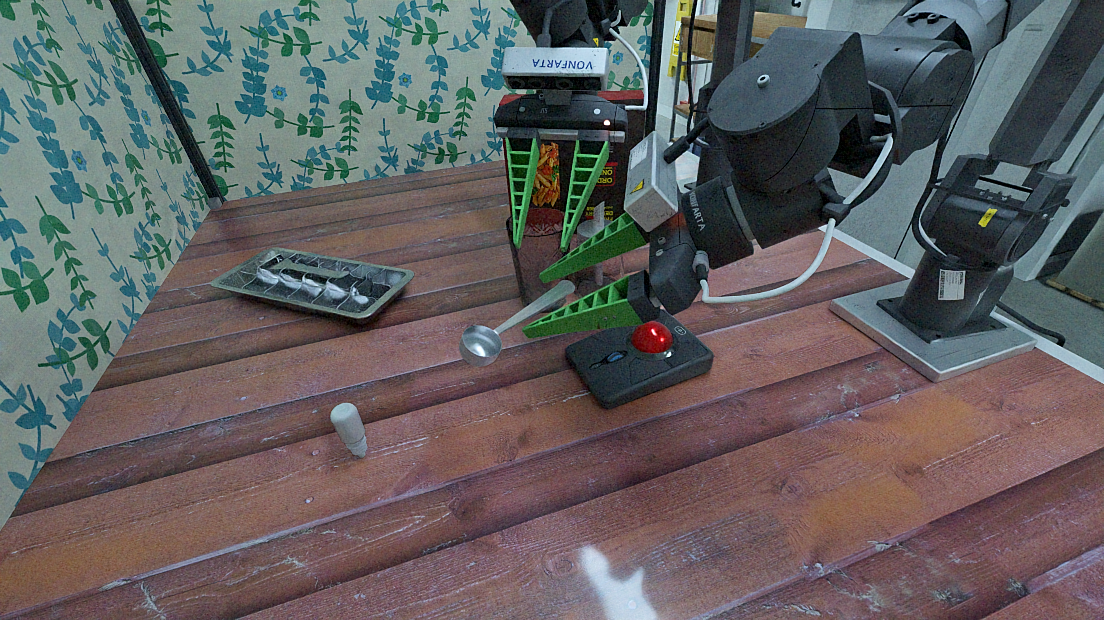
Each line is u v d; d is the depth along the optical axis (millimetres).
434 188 999
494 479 419
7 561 377
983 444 427
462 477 422
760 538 366
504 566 357
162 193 787
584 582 346
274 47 877
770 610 325
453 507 399
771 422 457
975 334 520
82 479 438
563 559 360
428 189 996
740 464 421
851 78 248
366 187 1021
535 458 435
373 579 354
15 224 485
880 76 276
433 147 1066
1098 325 1885
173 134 874
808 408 469
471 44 977
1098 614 315
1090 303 2001
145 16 799
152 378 548
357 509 401
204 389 529
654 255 323
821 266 683
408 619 331
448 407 491
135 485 430
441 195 966
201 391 527
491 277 697
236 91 895
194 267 762
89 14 699
